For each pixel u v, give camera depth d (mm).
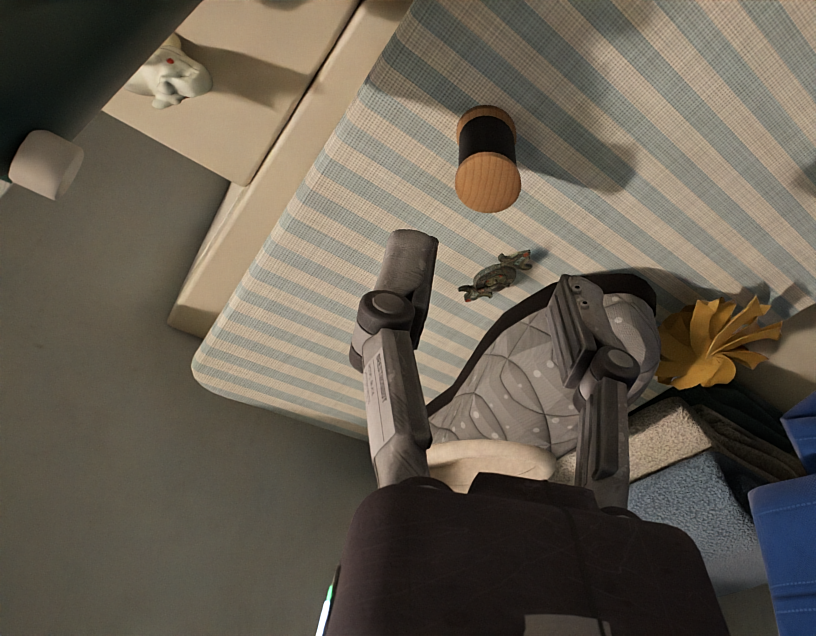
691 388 483
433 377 404
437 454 361
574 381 144
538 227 303
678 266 333
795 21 229
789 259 335
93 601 337
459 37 225
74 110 148
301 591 423
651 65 239
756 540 412
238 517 418
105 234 456
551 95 247
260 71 302
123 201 482
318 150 340
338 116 324
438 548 69
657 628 71
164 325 453
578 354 139
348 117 250
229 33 286
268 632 394
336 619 62
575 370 142
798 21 229
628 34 229
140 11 177
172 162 539
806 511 289
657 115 257
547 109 252
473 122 242
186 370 447
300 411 427
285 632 401
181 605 366
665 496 421
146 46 181
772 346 525
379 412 101
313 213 287
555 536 77
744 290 353
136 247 469
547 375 313
